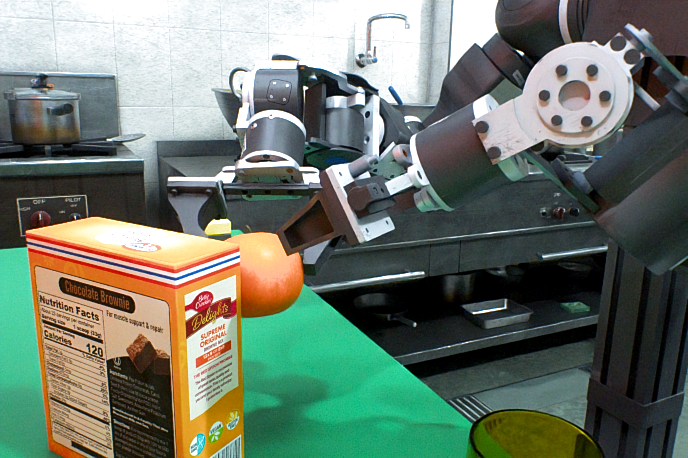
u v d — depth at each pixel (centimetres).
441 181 35.7
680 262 36.6
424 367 235.0
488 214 206.0
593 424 59.8
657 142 33.3
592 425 59.9
